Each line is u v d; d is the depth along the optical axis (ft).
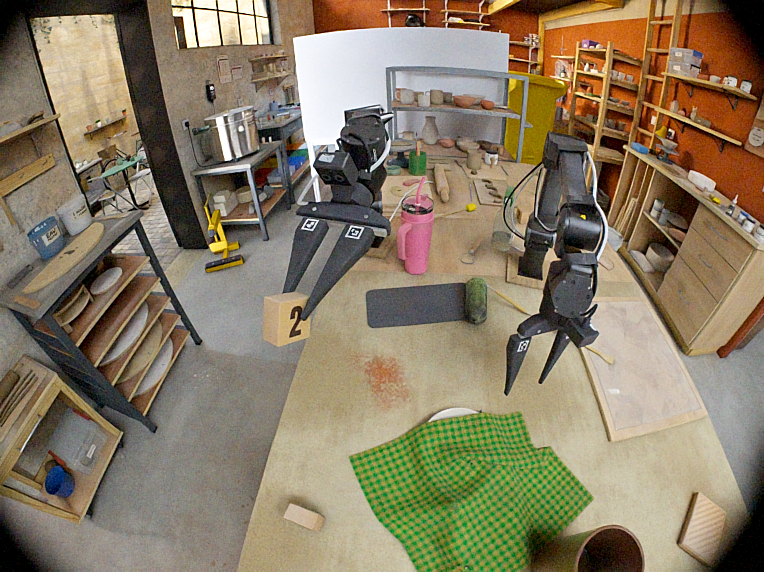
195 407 4.476
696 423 1.331
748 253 2.704
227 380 4.941
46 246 2.919
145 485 3.252
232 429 4.212
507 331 2.284
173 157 6.541
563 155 1.547
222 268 7.536
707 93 3.790
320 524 1.258
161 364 4.590
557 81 8.609
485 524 1.173
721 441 2.782
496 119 6.509
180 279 7.302
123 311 3.823
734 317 3.441
